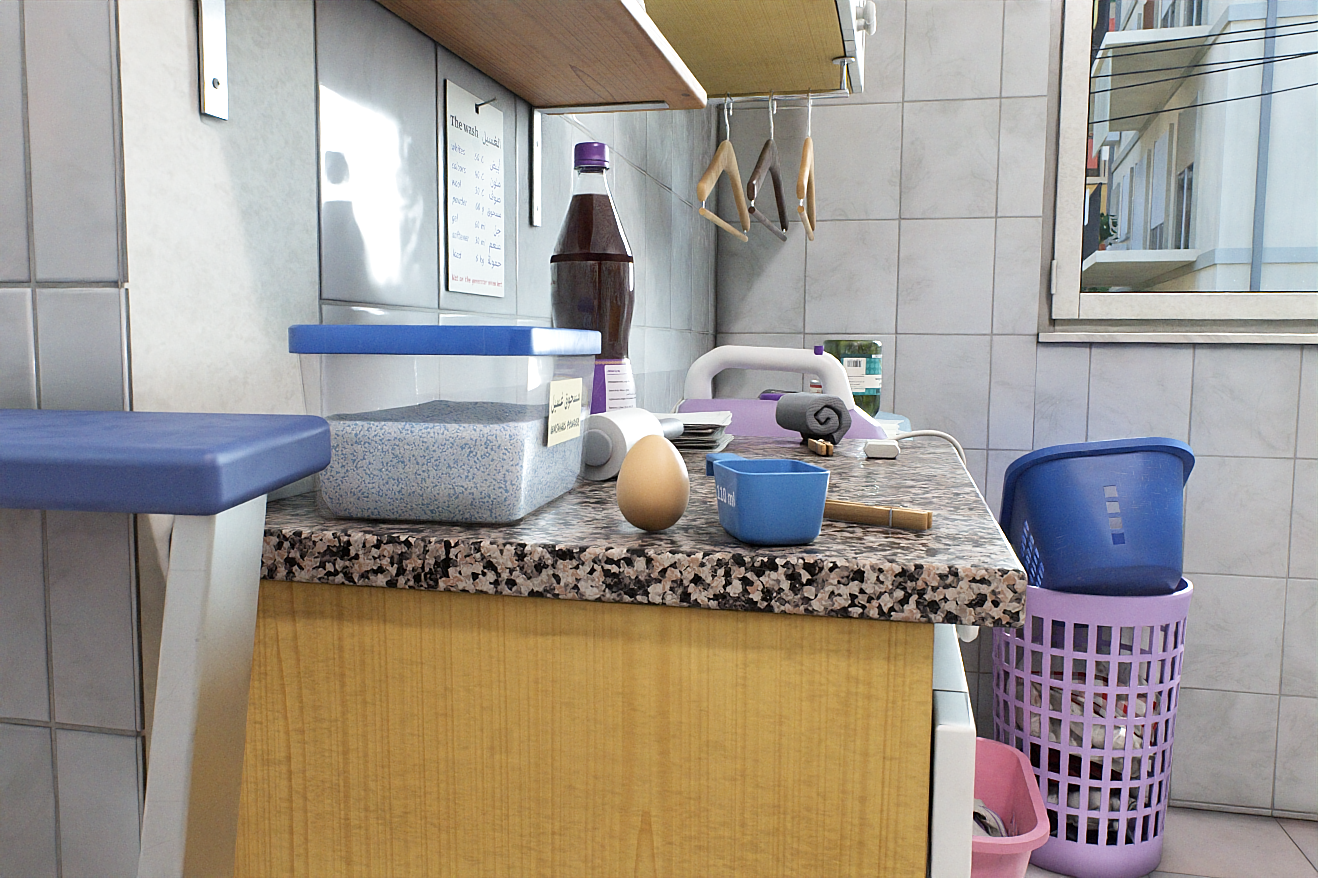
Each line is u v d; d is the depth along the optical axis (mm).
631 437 819
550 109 1173
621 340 947
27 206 577
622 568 545
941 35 2243
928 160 2271
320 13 750
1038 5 2195
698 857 556
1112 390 2228
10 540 597
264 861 618
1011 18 2209
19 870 616
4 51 570
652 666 553
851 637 528
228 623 464
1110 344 2221
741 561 530
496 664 573
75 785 602
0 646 605
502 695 574
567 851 573
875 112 2288
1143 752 1927
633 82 1062
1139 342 2191
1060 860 1972
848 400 1342
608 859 568
